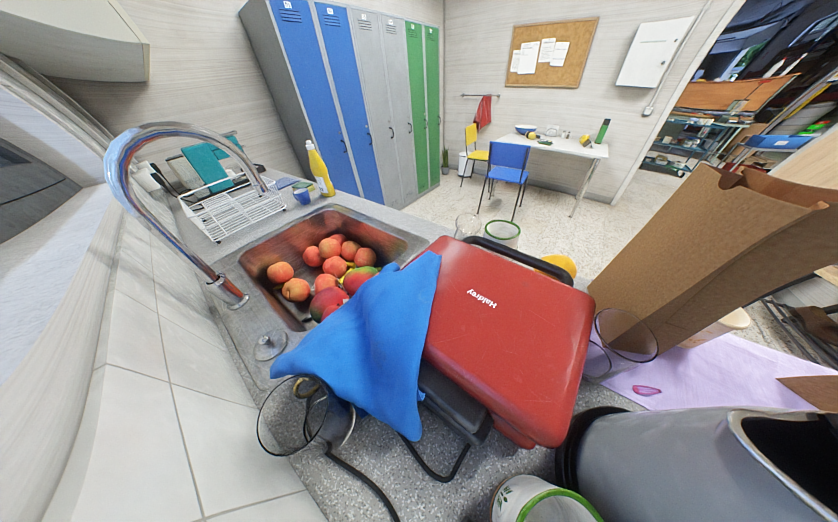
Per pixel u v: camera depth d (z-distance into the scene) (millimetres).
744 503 87
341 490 218
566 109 2198
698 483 102
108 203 356
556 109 2255
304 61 1146
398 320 251
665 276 236
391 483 223
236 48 1113
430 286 279
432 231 614
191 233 704
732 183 203
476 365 214
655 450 132
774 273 168
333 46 1231
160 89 943
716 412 119
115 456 101
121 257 253
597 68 1823
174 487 111
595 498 165
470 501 208
